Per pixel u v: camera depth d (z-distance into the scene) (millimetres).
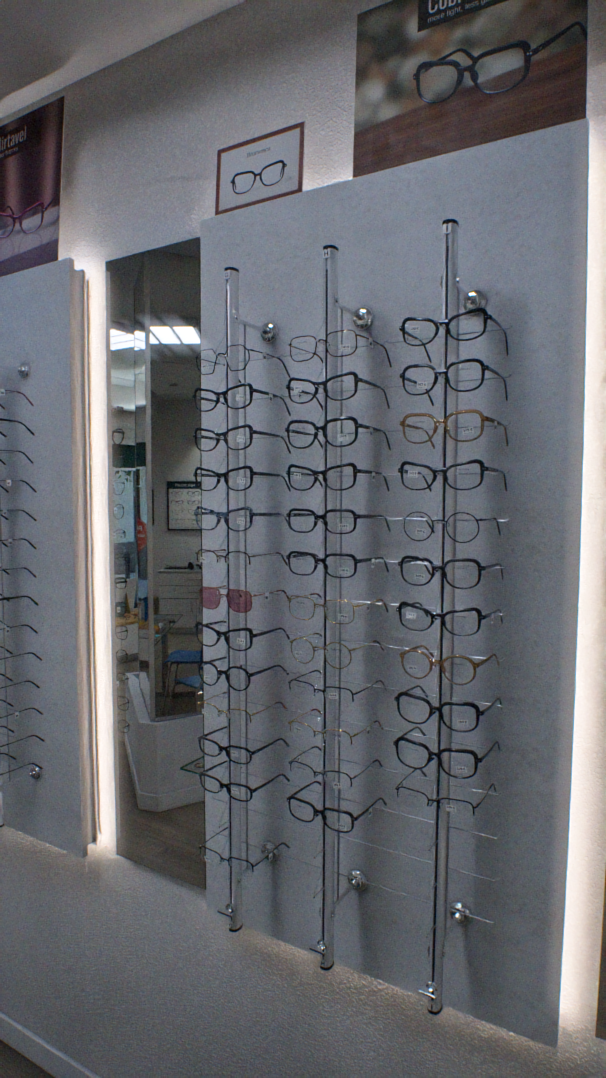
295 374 1366
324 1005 1533
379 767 1321
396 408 1256
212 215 1561
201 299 1480
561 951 1155
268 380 1401
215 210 1454
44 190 1755
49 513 1791
